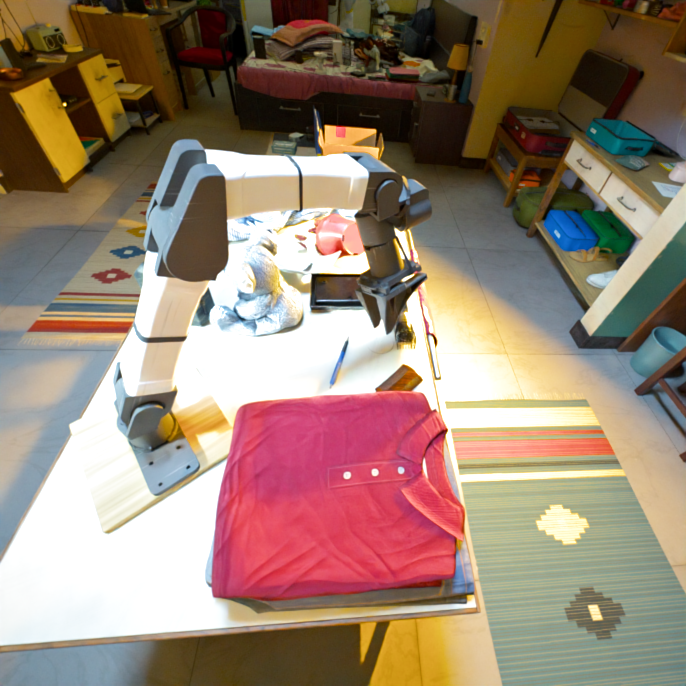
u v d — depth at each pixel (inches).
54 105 86.92
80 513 19.92
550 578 44.22
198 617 17.42
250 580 15.70
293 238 40.11
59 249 77.41
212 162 14.13
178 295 16.05
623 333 69.80
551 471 53.79
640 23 89.20
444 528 18.66
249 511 17.94
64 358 59.03
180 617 17.35
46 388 55.08
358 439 21.22
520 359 68.87
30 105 80.29
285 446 20.43
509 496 50.63
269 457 19.91
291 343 29.75
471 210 108.25
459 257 90.50
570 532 48.13
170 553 19.07
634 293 61.40
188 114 138.70
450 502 19.61
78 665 35.30
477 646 39.24
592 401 63.68
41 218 84.28
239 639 37.75
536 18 99.58
